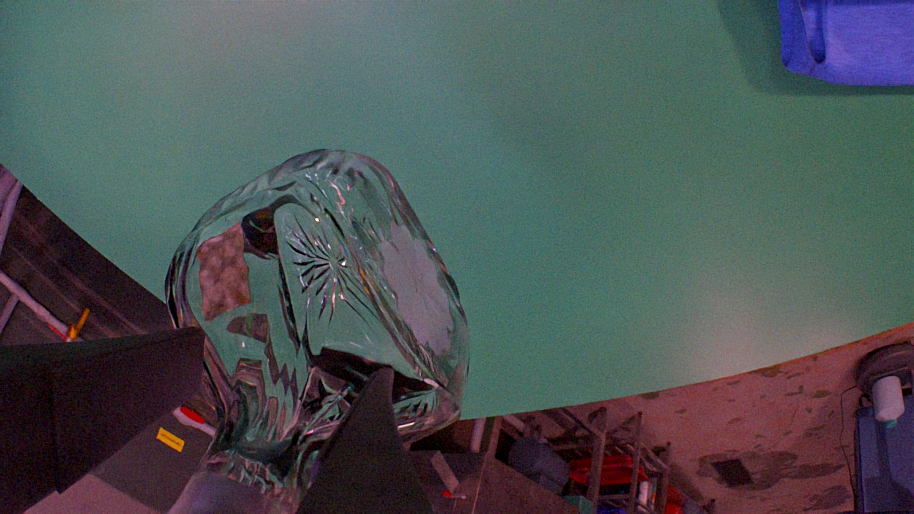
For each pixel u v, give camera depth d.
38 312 1.196
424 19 0.247
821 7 0.178
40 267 1.277
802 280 0.320
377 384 0.114
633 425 2.688
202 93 0.311
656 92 0.249
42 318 1.222
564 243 0.347
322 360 0.127
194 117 0.328
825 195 0.263
